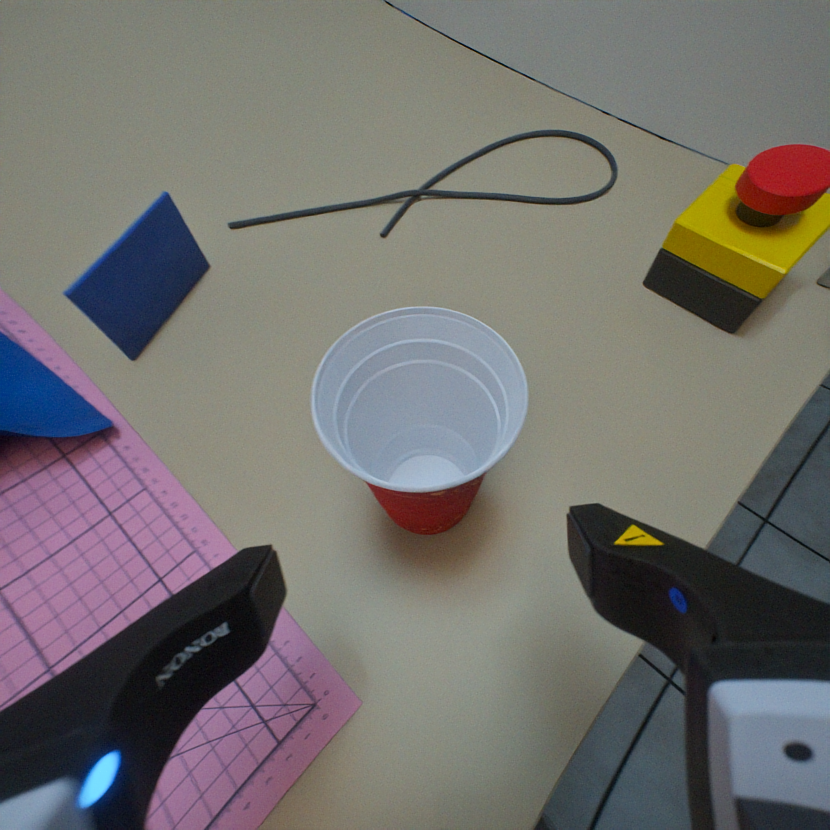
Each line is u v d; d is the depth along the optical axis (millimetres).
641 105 415
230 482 276
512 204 384
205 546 257
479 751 216
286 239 368
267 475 278
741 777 67
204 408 299
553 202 381
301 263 356
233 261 357
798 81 354
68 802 70
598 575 121
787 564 988
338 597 247
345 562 255
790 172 273
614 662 232
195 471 280
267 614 130
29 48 460
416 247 363
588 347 319
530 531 262
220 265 355
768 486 1065
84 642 237
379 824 206
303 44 491
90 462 280
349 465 161
